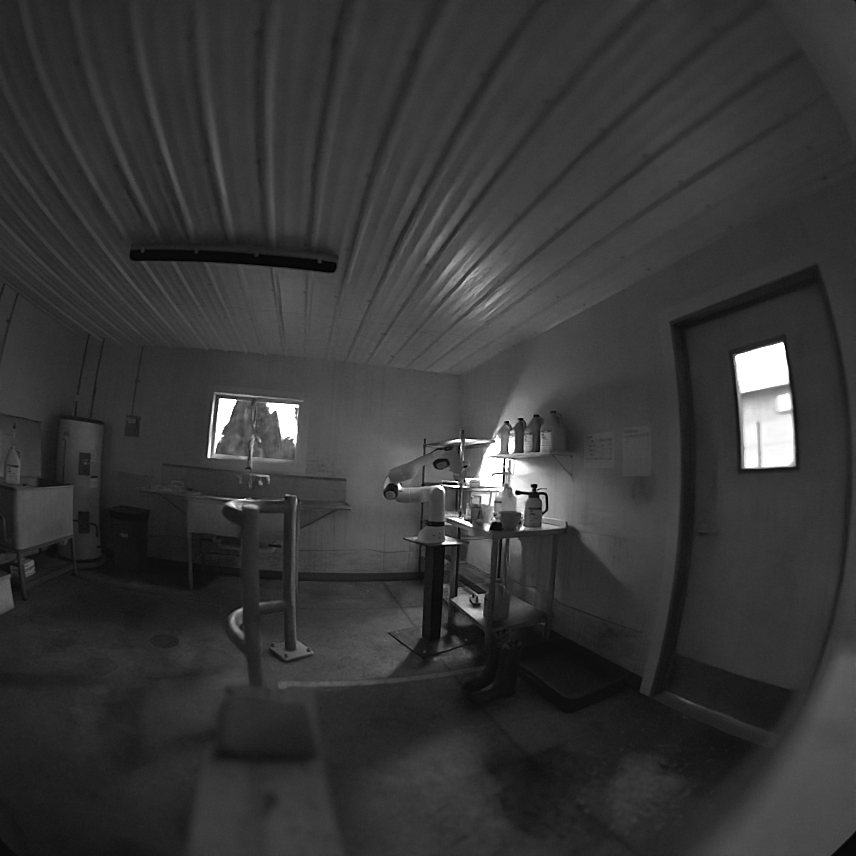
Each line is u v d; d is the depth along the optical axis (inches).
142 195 46.32
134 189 43.43
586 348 92.54
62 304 81.27
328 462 151.61
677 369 63.57
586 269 74.37
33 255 50.60
